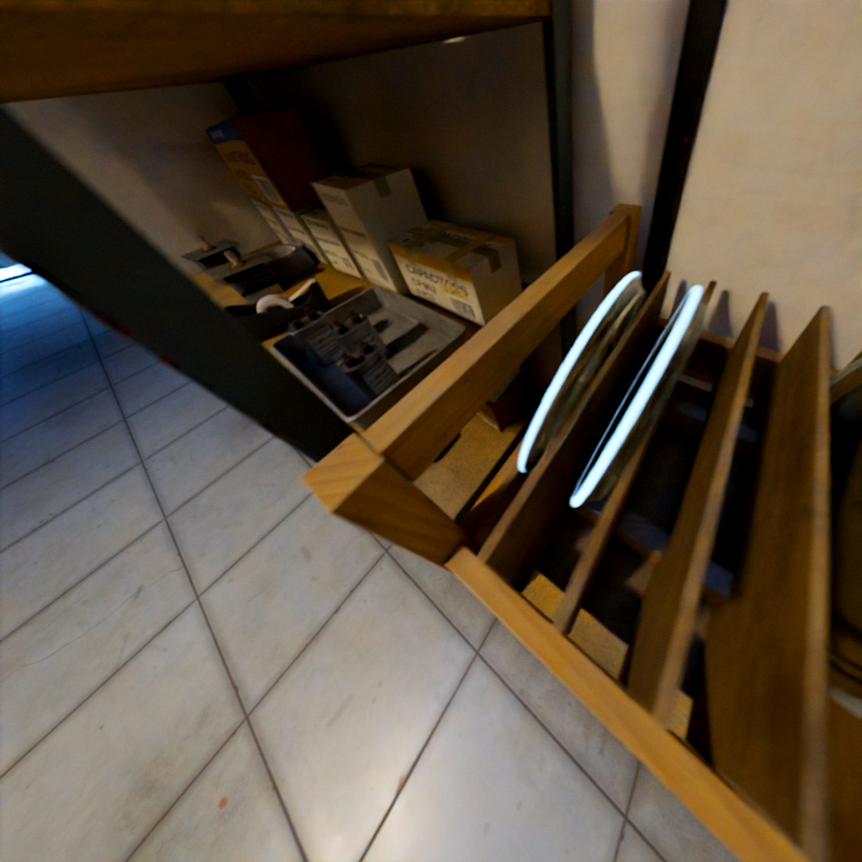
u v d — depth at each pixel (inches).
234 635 25.64
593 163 16.38
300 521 31.87
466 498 27.52
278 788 19.83
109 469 38.65
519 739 20.36
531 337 10.78
